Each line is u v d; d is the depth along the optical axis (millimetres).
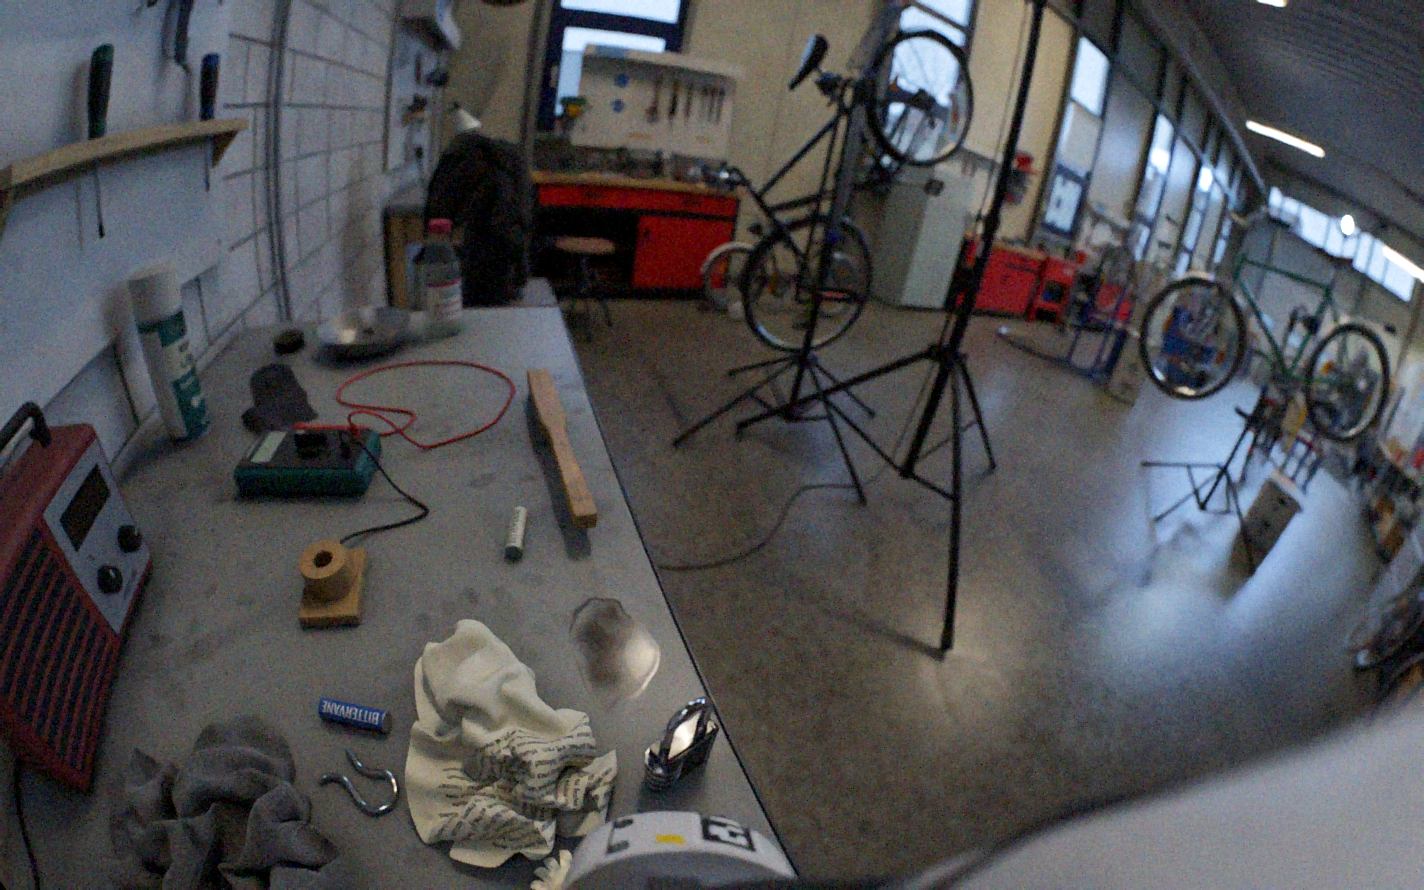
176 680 190
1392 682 642
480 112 3121
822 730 1130
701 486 1925
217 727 174
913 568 1700
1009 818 906
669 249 3533
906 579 1647
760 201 2025
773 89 3866
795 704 1190
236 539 313
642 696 307
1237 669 1275
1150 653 1387
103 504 185
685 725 247
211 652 223
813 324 2123
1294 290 7875
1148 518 2206
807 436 2374
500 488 457
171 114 309
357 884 149
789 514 1864
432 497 426
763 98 3884
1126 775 970
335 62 896
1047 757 1057
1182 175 6876
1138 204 6446
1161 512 2282
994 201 1432
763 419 2223
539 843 193
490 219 1369
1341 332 1279
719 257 3471
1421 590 811
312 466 377
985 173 4954
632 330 3146
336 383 554
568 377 667
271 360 570
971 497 2143
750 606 1462
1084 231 6131
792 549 1705
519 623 337
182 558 272
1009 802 947
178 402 357
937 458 2395
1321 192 6388
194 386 378
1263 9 2805
